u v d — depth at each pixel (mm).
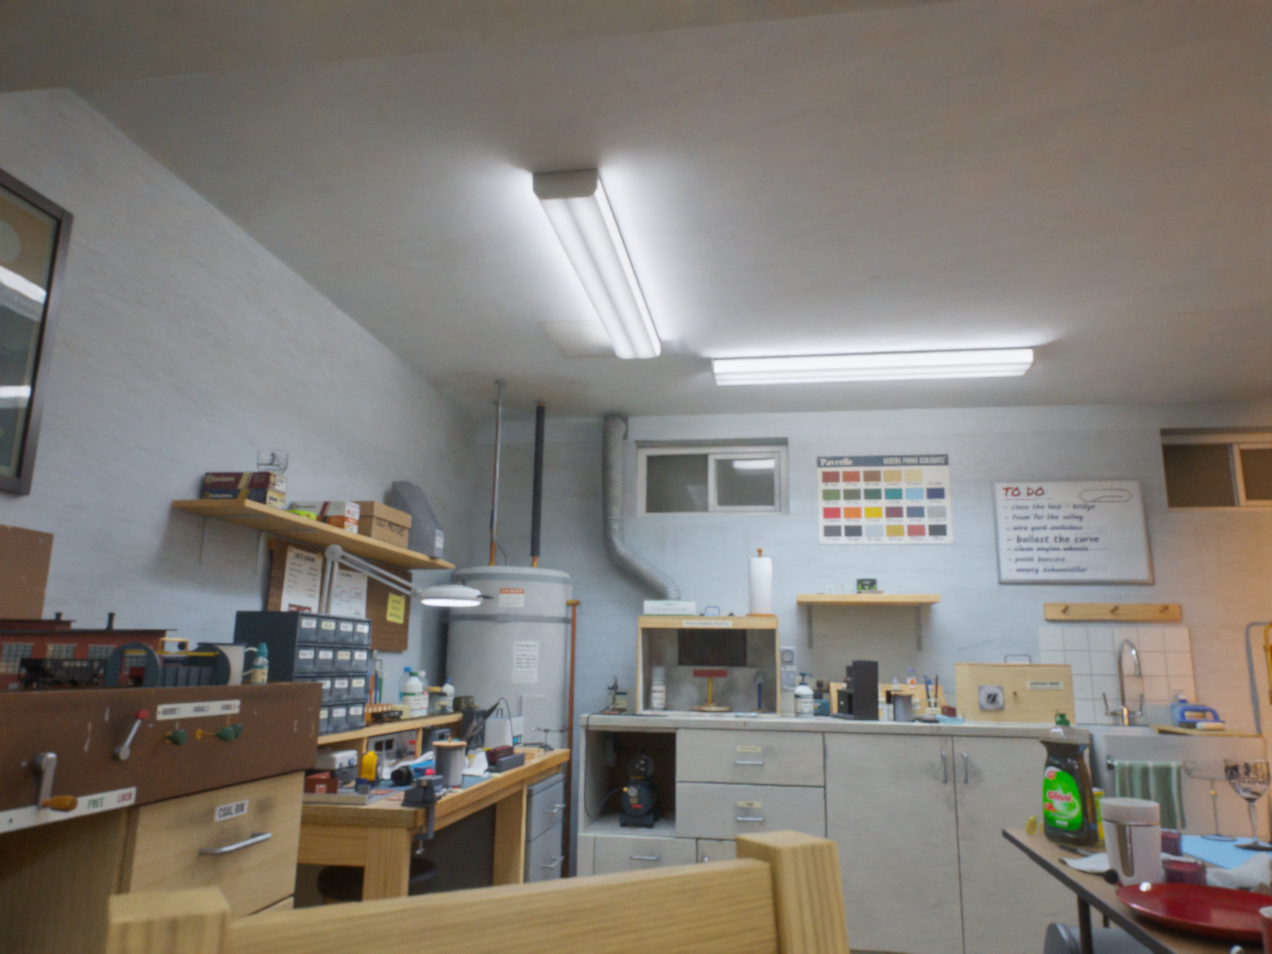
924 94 1910
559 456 4457
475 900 439
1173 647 3844
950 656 3981
